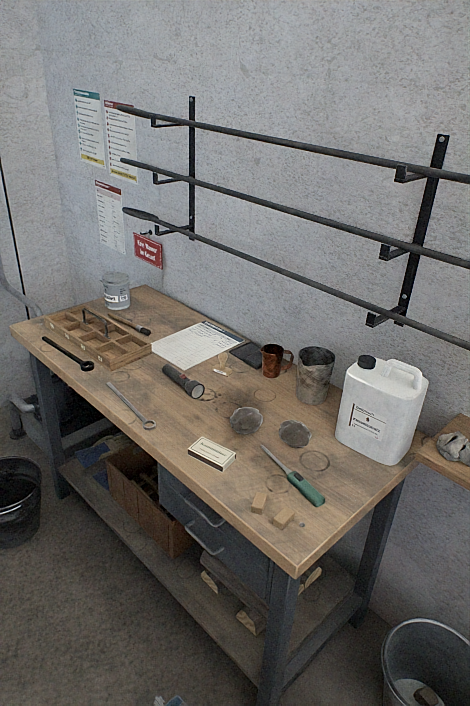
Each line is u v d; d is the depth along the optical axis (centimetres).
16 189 248.5
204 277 201.8
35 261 269.9
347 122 136.3
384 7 120.1
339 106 136.5
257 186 166.4
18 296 240.9
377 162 124.7
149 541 194.1
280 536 115.4
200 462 134.5
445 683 167.7
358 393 132.8
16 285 267.9
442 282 132.1
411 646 169.0
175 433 143.9
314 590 179.7
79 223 259.9
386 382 130.9
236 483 128.6
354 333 157.9
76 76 218.8
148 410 152.3
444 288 132.3
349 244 148.5
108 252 248.8
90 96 215.9
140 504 192.5
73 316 192.0
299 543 114.0
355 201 142.4
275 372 168.7
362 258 146.9
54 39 221.4
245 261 182.0
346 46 129.7
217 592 176.5
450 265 129.2
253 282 182.7
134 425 146.1
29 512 206.6
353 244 147.5
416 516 164.6
